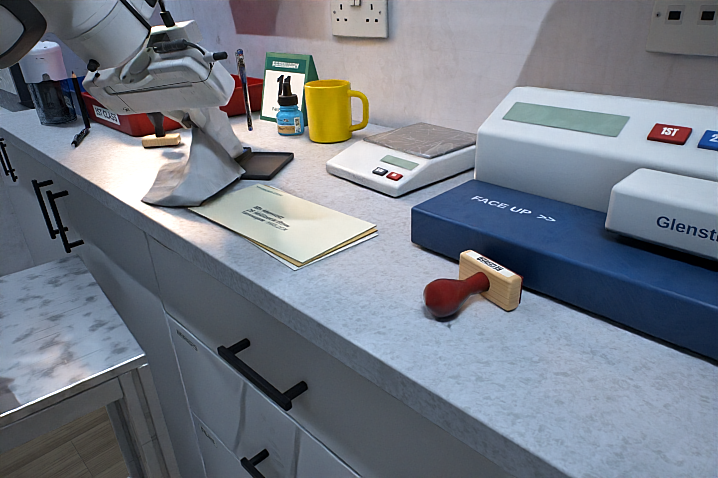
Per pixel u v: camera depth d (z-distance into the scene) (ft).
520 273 1.456
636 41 2.110
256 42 3.963
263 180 2.407
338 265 1.650
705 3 1.880
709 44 1.913
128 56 1.872
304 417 1.811
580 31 2.252
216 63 1.993
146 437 2.401
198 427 2.856
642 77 2.139
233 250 1.775
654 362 1.182
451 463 1.281
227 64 4.360
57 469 4.548
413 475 1.427
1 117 3.933
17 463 4.625
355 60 3.279
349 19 3.152
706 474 0.915
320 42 3.453
